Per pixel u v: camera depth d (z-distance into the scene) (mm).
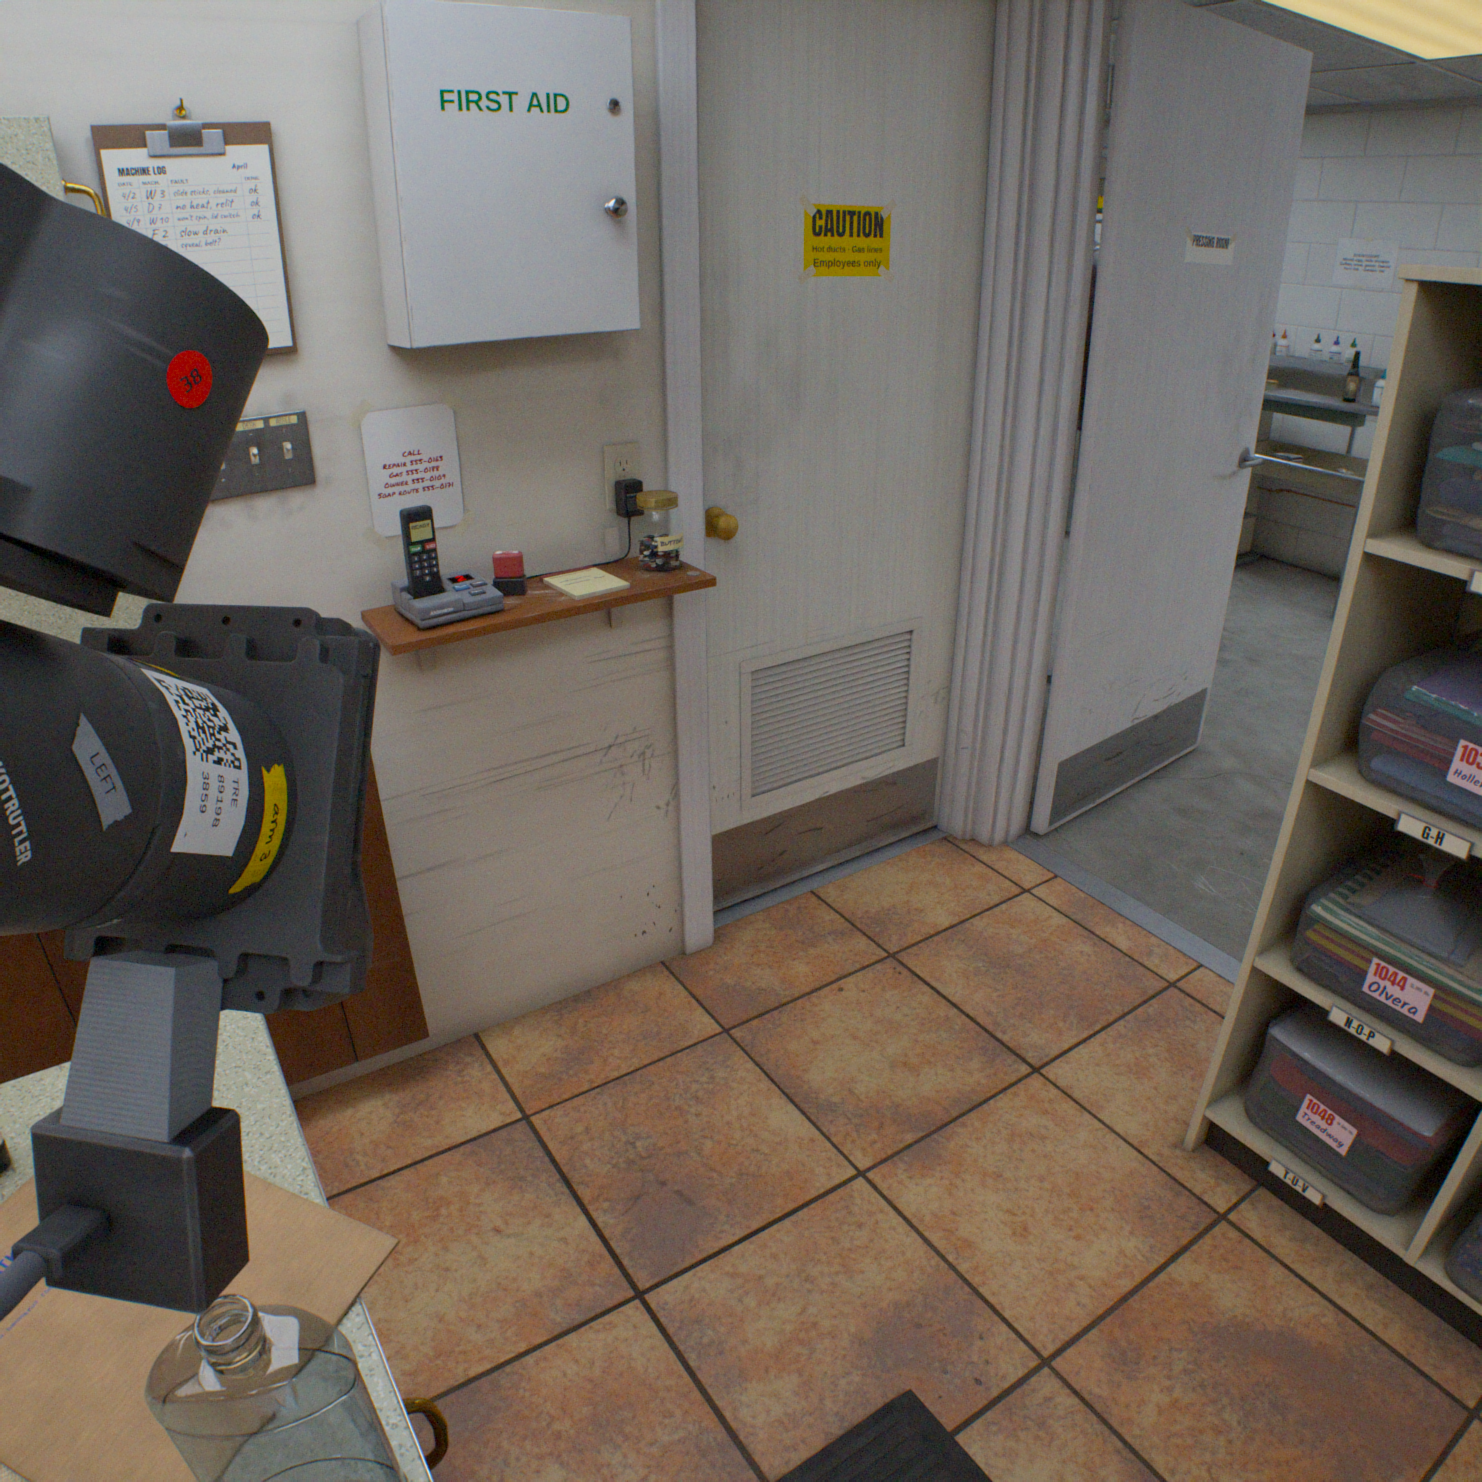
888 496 2232
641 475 1791
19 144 1072
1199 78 2031
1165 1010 2089
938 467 2282
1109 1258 1552
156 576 162
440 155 1265
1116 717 2744
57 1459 477
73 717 154
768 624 2182
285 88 1249
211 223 1256
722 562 2056
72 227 137
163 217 1221
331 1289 583
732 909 2439
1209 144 2134
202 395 156
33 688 146
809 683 2316
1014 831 2689
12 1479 469
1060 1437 1291
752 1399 1357
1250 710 3447
